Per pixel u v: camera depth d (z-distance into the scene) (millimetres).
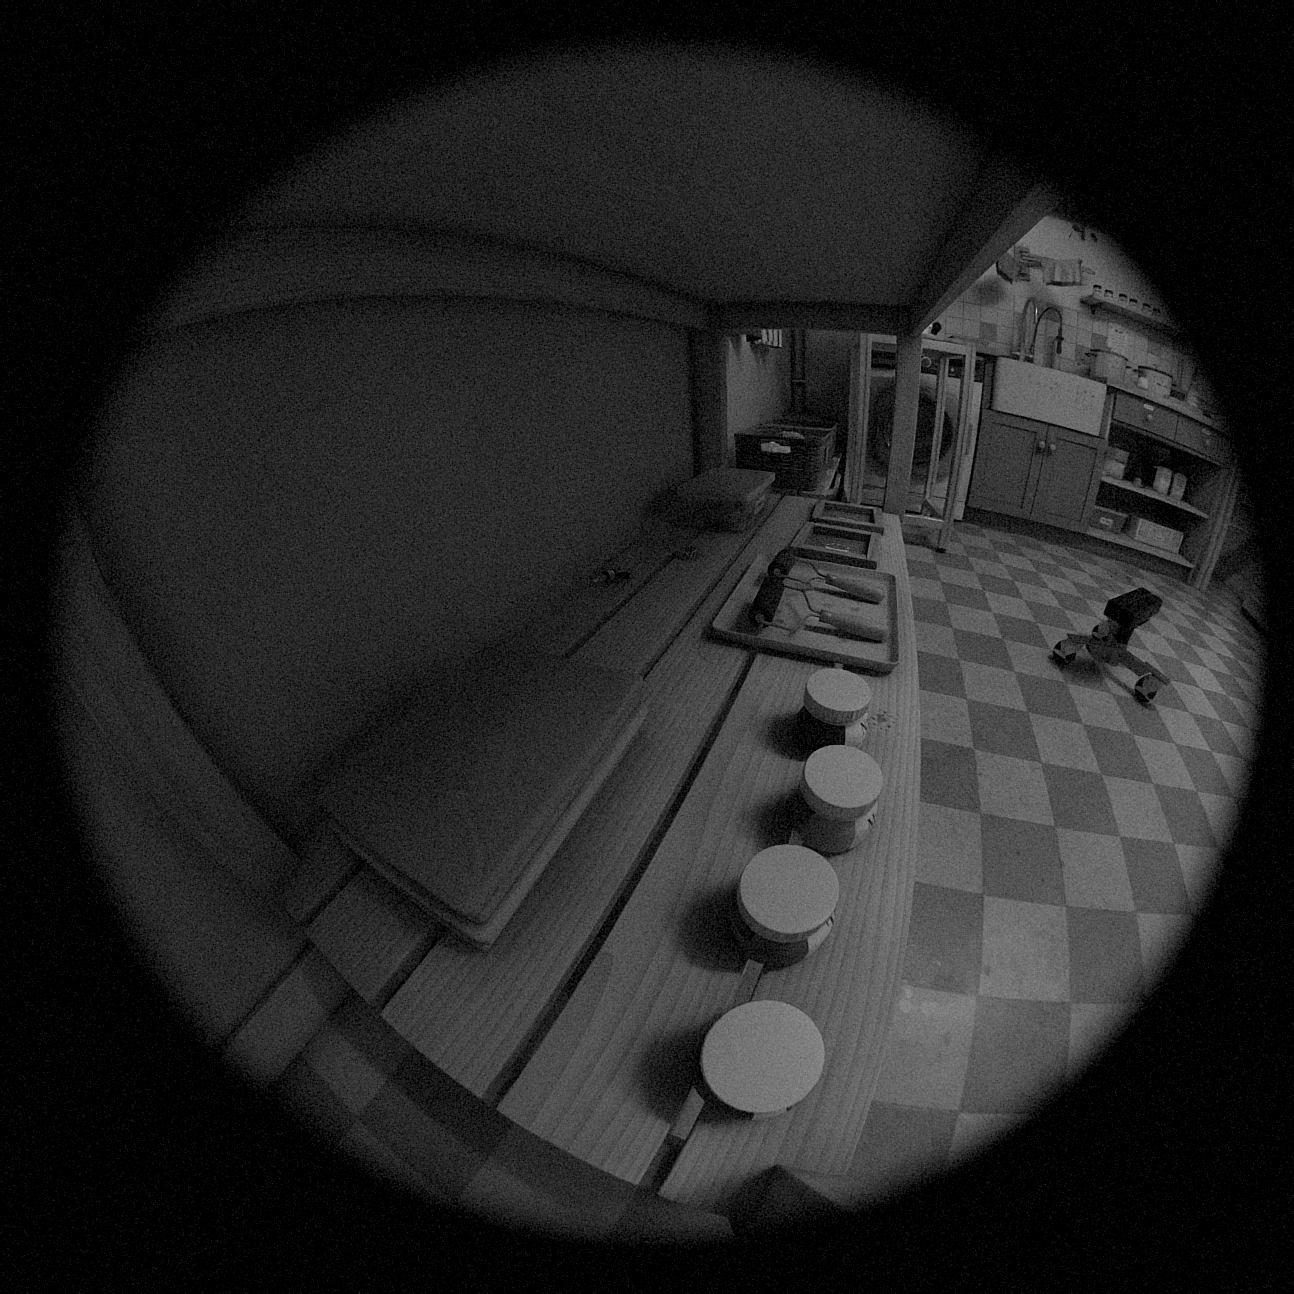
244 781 315
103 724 145
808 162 215
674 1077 187
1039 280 1330
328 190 158
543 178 241
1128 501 1650
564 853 337
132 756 166
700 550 858
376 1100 288
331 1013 376
